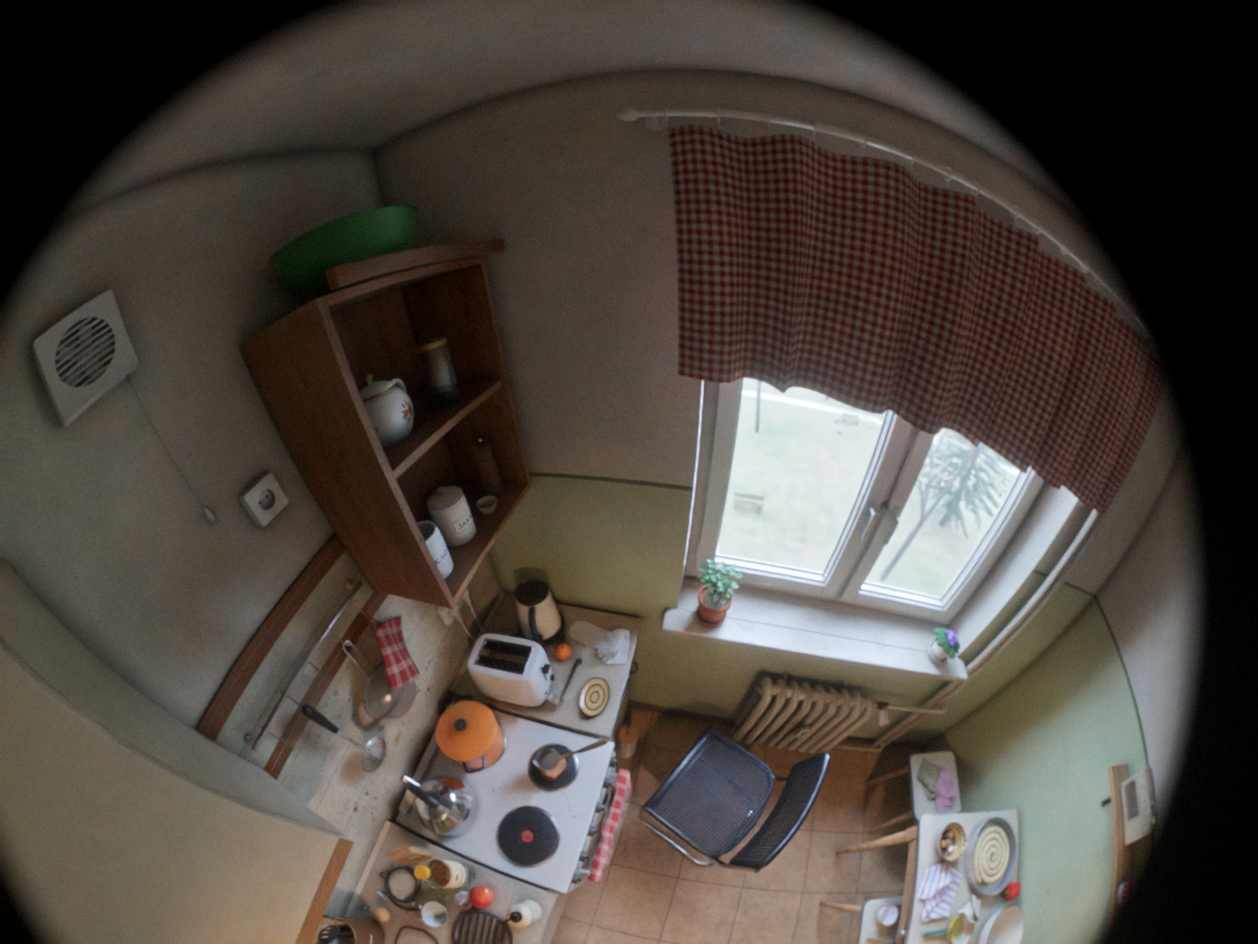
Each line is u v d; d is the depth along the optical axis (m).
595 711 1.208
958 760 1.180
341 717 0.827
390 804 1.031
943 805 0.997
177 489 0.385
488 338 0.766
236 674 0.538
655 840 1.595
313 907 0.391
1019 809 0.634
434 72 0.172
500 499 1.054
